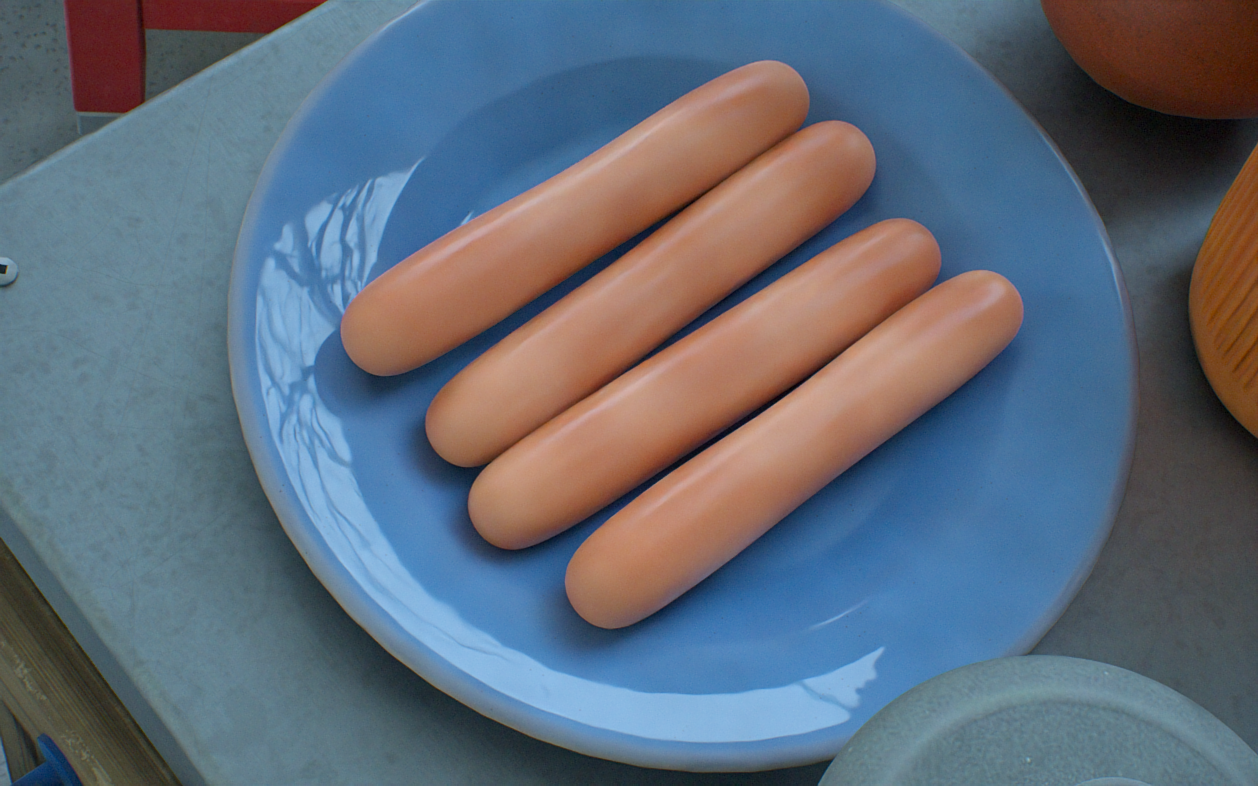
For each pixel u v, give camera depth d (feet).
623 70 1.866
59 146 5.008
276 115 1.860
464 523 1.703
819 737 1.648
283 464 1.673
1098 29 1.857
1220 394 1.839
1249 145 1.974
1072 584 1.720
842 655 1.688
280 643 1.693
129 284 1.786
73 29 4.462
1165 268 1.916
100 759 1.877
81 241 1.795
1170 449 1.852
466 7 1.844
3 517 1.737
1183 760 1.359
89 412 1.742
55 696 1.892
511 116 1.840
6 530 1.756
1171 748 1.361
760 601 1.720
